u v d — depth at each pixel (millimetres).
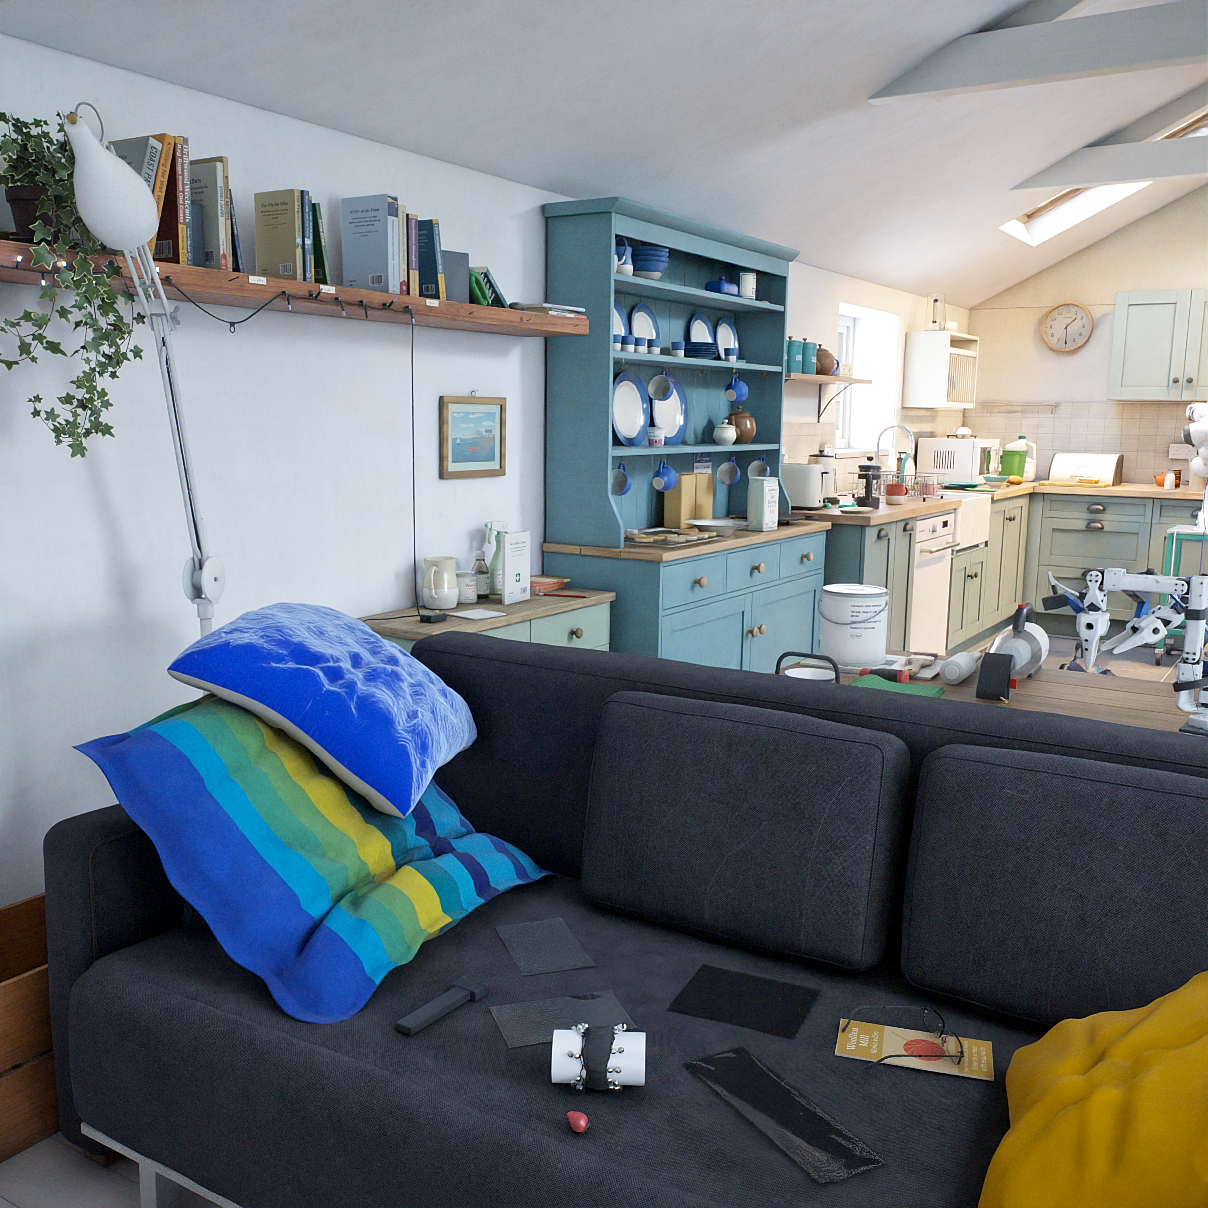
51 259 2096
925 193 5241
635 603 3783
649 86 3416
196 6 2417
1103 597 2106
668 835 2014
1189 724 2036
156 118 2583
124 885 2009
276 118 2857
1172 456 7242
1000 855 1735
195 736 1967
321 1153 1605
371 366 3206
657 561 3705
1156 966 1624
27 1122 2132
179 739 1956
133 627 2657
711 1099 1558
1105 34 3658
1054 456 7398
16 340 2367
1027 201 5955
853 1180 1399
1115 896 1654
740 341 4914
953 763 1796
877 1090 1583
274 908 1826
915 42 3794
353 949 1815
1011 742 1863
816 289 5674
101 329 2195
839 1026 1750
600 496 3813
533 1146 1454
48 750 2512
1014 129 4897
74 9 2302
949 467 7007
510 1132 1480
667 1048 1677
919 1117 1523
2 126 2304
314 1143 1611
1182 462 7250
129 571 2634
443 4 2707
